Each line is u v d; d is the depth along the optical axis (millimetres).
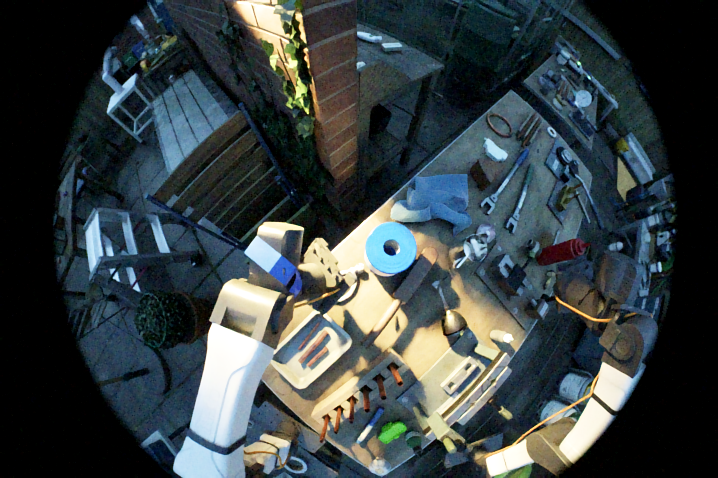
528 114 741
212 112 1012
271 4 250
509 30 925
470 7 945
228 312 193
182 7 607
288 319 241
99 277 600
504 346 490
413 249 458
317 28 274
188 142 951
